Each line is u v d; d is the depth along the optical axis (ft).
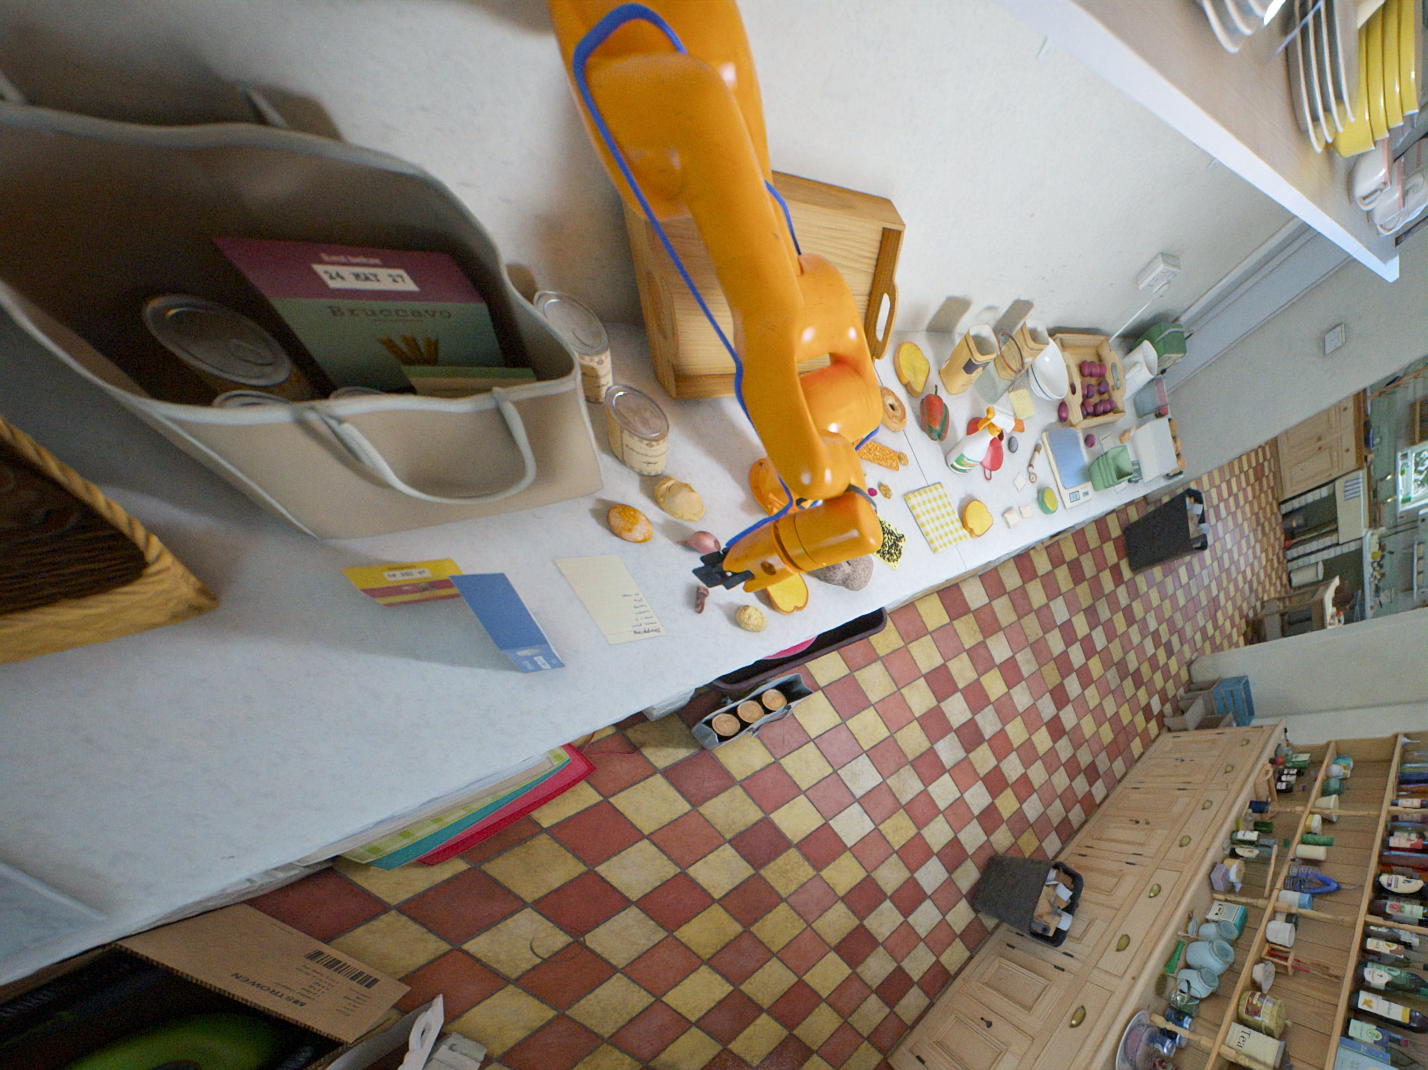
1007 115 2.288
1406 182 3.298
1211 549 13.562
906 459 3.493
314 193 1.354
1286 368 7.936
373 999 3.071
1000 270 3.353
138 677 1.521
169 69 1.147
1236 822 7.599
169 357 1.527
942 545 3.780
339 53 1.239
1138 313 4.757
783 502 2.783
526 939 3.830
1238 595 15.328
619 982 4.275
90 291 1.333
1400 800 6.880
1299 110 1.980
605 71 1.187
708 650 2.664
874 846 6.097
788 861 5.316
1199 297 5.547
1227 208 4.019
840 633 5.024
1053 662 8.584
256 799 1.681
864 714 5.911
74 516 1.419
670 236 1.974
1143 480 6.039
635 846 4.314
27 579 1.391
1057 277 3.772
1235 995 5.459
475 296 1.592
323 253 1.381
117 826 1.508
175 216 1.277
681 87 1.217
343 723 1.804
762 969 5.167
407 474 1.615
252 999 2.477
